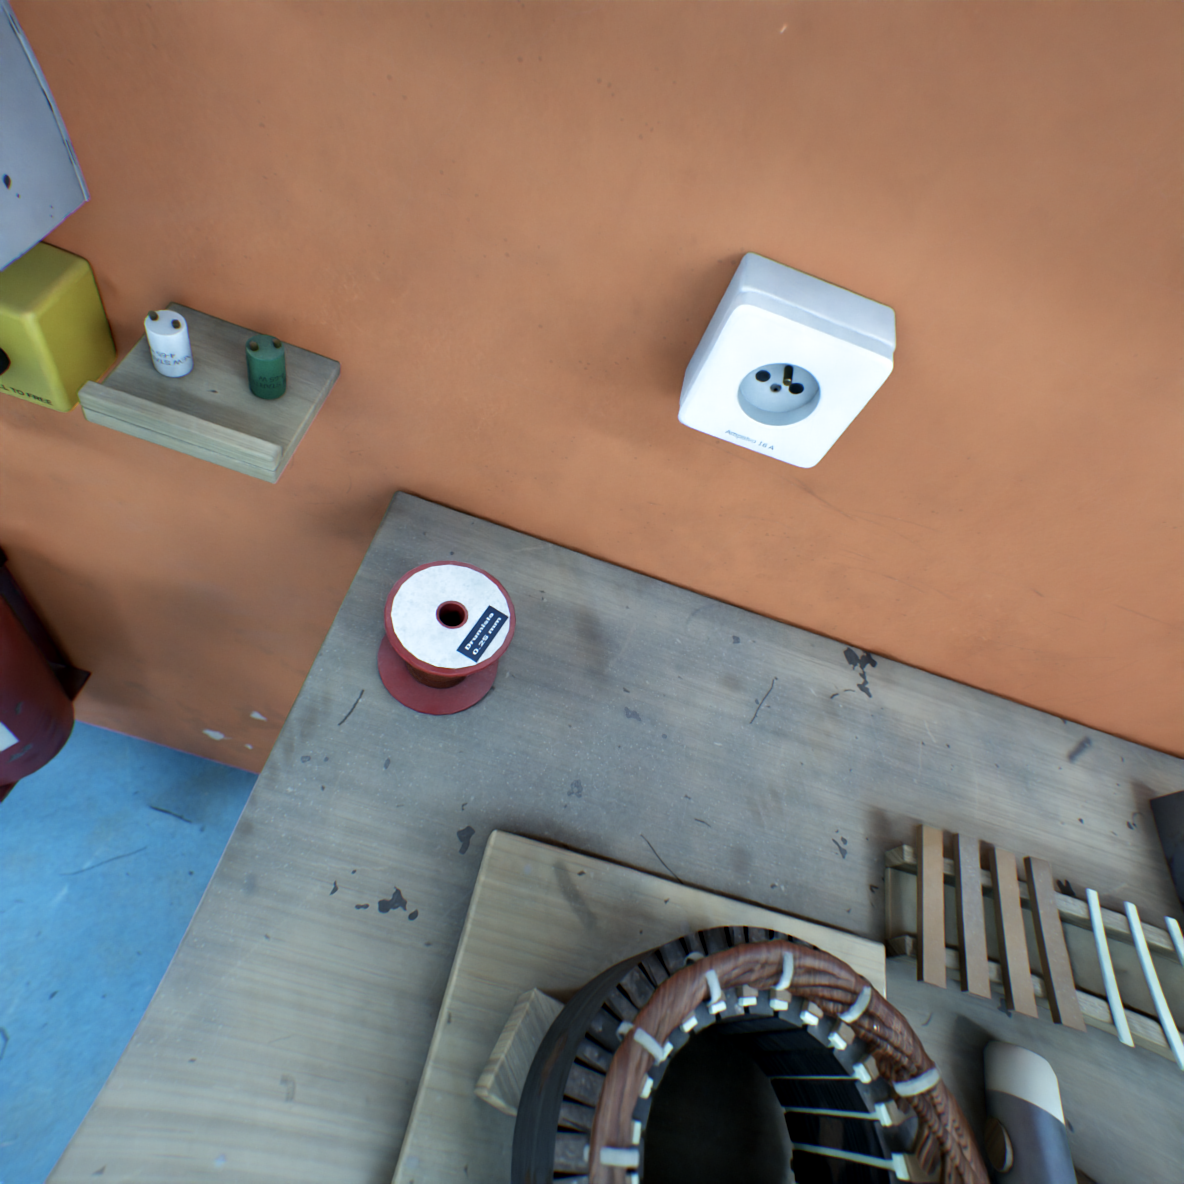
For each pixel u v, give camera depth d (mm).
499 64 351
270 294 482
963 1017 508
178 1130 378
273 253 457
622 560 624
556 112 363
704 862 513
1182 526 484
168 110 401
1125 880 599
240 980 410
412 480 597
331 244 444
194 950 412
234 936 420
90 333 508
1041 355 411
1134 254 363
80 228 471
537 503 589
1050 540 515
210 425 446
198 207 442
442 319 470
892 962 513
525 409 514
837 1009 342
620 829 509
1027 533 514
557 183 390
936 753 612
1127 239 358
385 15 345
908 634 627
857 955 491
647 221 396
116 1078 381
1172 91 317
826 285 398
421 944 443
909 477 496
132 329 529
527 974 433
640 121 359
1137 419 430
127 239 470
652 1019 309
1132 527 492
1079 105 323
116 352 545
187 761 1253
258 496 654
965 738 627
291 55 367
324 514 656
